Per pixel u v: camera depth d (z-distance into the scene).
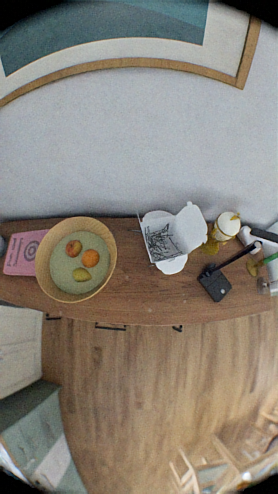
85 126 0.249
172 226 0.502
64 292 0.403
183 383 0.912
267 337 1.028
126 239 0.539
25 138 0.236
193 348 1.047
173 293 0.467
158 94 0.182
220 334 1.087
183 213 0.427
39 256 0.408
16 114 0.161
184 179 0.407
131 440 0.602
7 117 0.156
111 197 0.497
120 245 0.529
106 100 0.194
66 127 0.242
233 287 0.475
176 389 0.888
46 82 0.113
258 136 0.217
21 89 0.102
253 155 0.274
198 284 0.480
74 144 0.292
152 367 0.982
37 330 0.947
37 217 0.595
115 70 0.129
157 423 0.718
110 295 0.460
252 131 0.211
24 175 0.356
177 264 0.424
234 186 0.399
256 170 0.317
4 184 0.367
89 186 0.443
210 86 0.144
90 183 0.431
